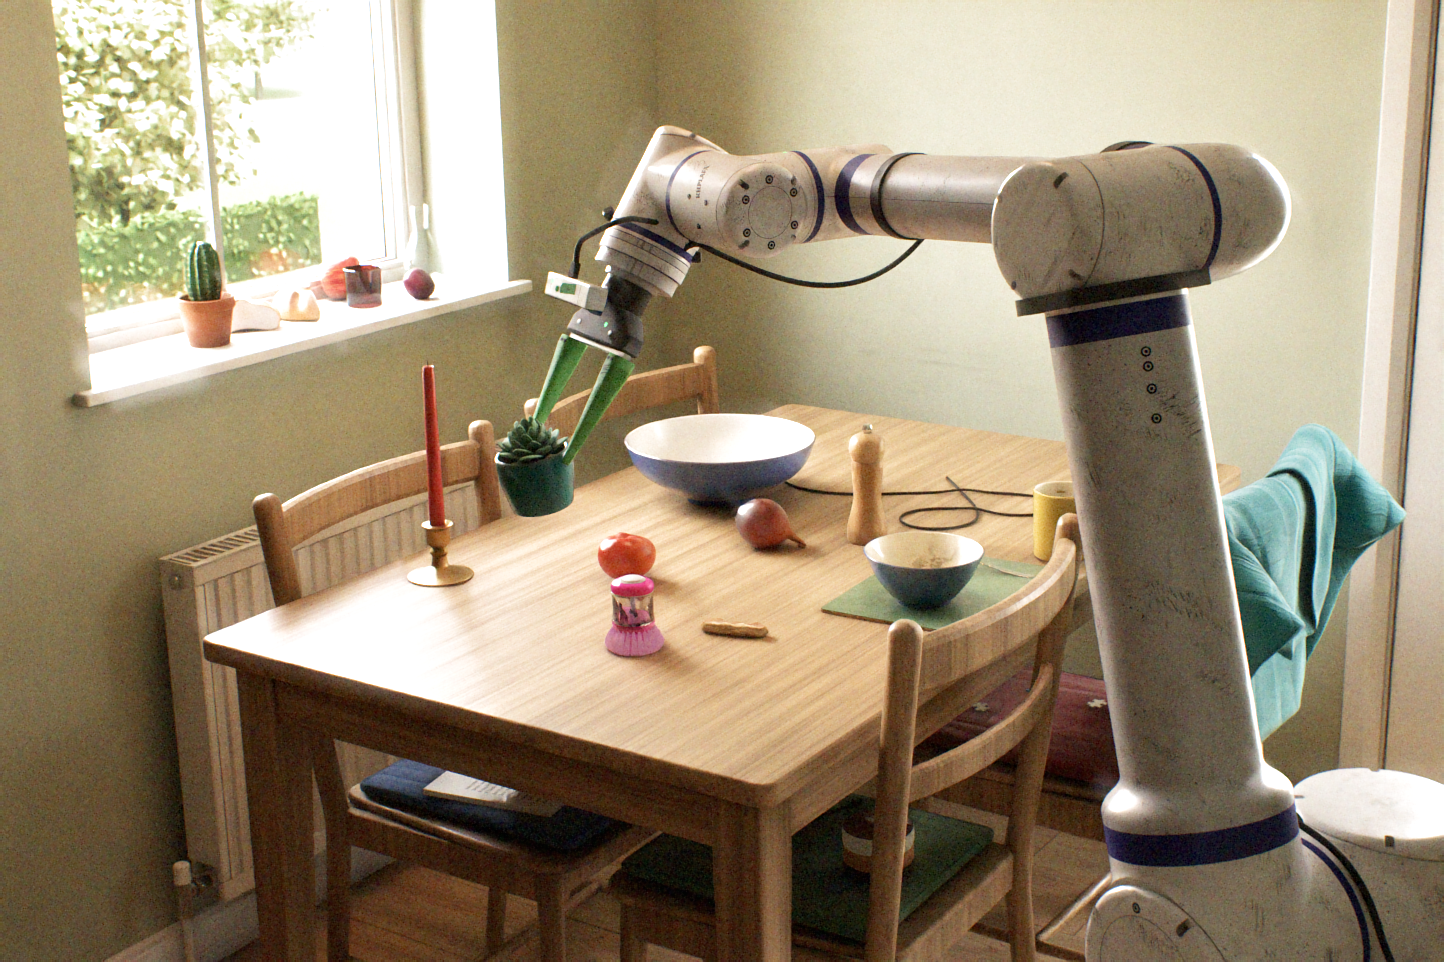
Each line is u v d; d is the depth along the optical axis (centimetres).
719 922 220.9
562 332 381.5
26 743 290.1
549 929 263.3
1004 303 365.9
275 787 257.1
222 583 303.5
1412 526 334.1
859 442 282.1
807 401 394.4
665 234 219.7
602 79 381.5
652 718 226.9
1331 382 336.0
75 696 296.4
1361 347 331.8
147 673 307.3
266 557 269.1
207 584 301.0
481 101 359.9
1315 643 303.0
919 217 203.5
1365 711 344.4
